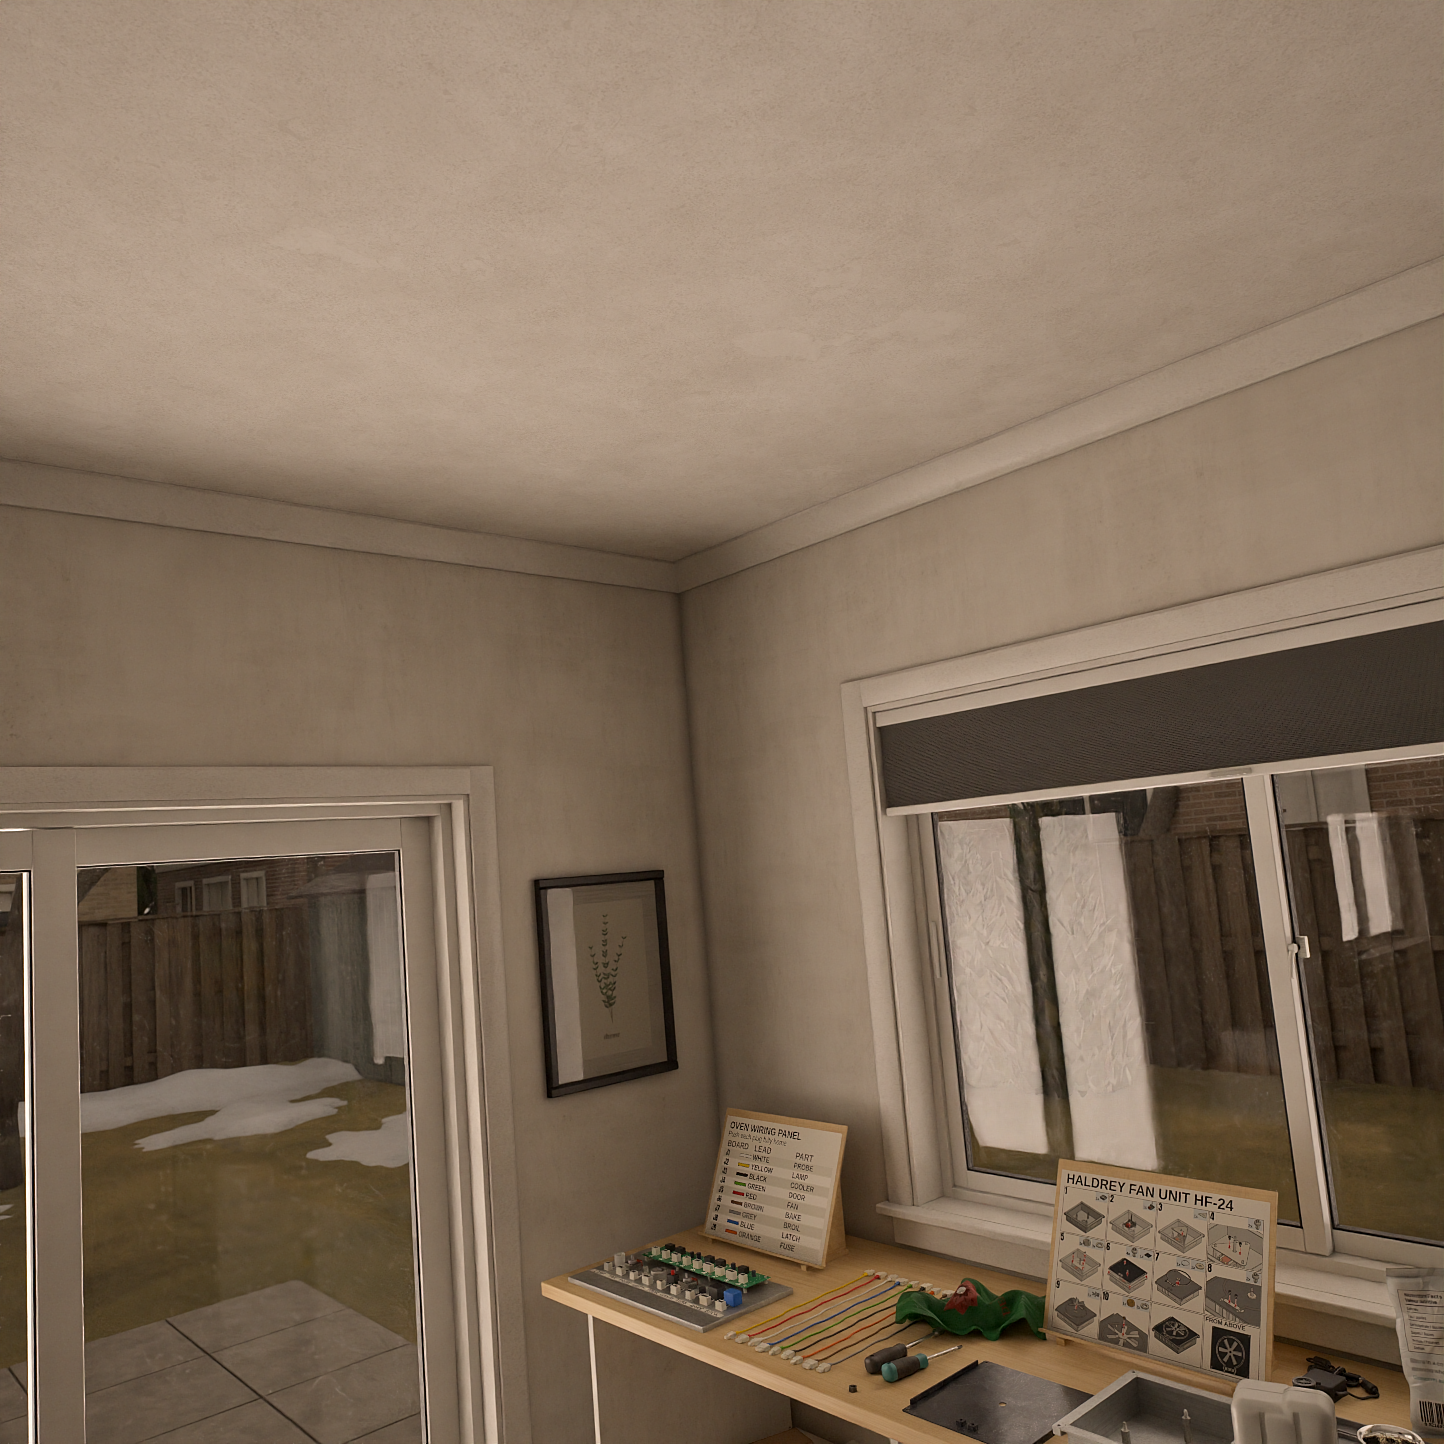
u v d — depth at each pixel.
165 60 1.232
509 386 2.108
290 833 2.715
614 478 2.641
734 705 3.278
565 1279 2.760
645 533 3.087
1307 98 1.455
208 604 2.534
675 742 3.383
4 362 1.865
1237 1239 2.037
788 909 3.102
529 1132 2.883
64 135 1.337
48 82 1.251
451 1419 2.778
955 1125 2.810
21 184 1.420
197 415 2.124
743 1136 3.017
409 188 1.491
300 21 1.193
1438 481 1.951
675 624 3.448
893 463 2.692
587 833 3.127
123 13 1.164
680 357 2.046
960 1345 2.198
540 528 2.969
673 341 1.982
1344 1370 1.965
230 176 1.437
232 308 1.754
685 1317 2.435
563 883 3.022
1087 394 2.368
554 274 1.731
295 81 1.280
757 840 3.198
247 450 2.306
